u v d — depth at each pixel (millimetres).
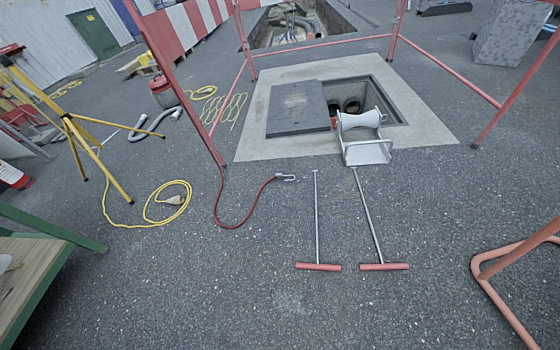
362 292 660
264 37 5236
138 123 1840
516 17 1253
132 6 586
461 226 740
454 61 1660
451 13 2686
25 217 662
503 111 798
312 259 766
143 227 1024
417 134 1126
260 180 1103
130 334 688
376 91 1603
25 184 1522
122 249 952
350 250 763
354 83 1789
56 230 757
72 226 1125
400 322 585
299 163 1139
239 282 756
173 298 754
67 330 726
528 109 1100
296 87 1735
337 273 716
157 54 700
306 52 2466
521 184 801
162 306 740
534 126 1004
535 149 904
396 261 705
